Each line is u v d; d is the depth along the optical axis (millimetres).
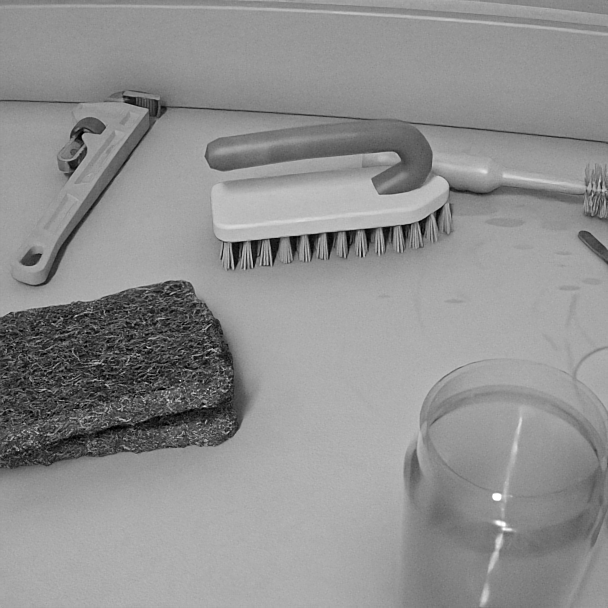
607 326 534
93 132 704
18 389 436
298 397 496
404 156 572
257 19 709
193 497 443
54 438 427
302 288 572
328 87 737
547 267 583
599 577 396
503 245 603
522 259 590
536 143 715
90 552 417
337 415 484
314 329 541
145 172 695
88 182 655
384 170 611
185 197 663
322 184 599
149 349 464
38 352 459
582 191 617
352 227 576
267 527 427
